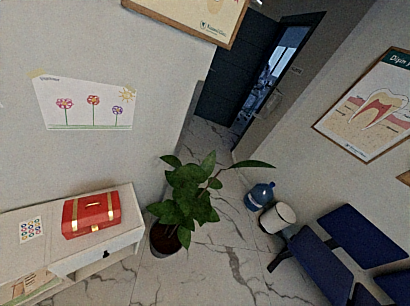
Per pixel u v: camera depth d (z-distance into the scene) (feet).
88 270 3.282
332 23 4.641
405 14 3.311
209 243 4.841
